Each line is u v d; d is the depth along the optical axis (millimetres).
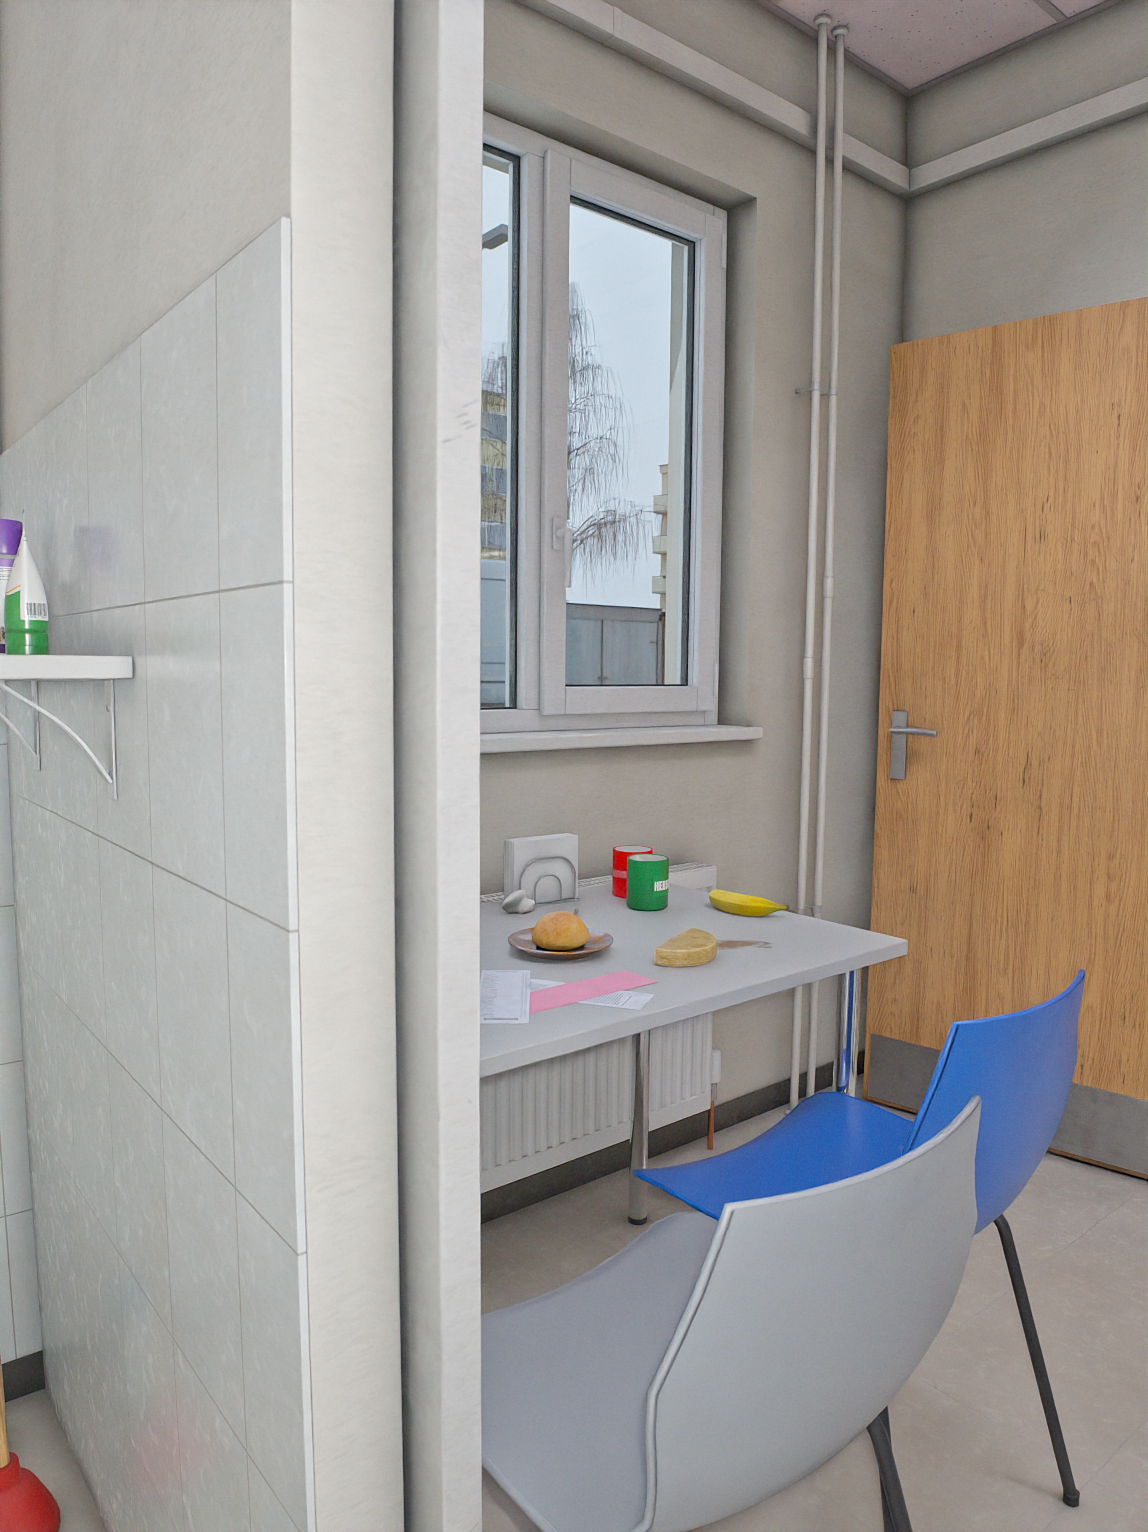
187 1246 980
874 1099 2832
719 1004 1446
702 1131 2620
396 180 756
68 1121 1361
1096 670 2388
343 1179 785
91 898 1188
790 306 2590
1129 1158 2403
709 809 2548
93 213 1080
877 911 2792
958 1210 941
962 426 2554
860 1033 3039
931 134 2786
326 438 729
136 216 964
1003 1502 1440
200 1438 992
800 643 2717
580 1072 2217
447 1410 803
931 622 2642
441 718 750
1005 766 2542
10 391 1449
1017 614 2498
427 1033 784
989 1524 1401
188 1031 936
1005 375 2476
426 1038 786
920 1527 1398
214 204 807
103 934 1154
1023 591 2485
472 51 719
